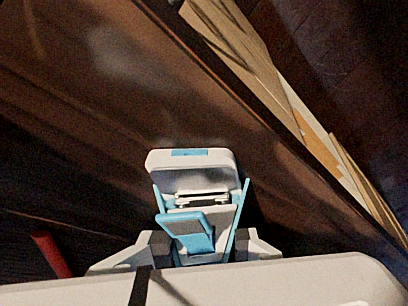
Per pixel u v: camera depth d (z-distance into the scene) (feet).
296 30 2.642
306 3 2.493
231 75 0.465
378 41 2.931
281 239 0.833
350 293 0.351
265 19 2.508
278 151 0.539
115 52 0.345
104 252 0.661
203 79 0.391
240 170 0.554
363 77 3.226
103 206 0.541
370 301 0.345
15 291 0.250
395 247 1.162
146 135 0.440
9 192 0.470
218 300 0.288
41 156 0.431
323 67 3.001
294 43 2.727
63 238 0.588
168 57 0.360
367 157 4.434
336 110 3.514
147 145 0.455
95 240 0.618
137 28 0.331
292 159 0.567
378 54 3.046
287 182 0.623
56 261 0.610
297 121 2.075
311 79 3.078
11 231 0.540
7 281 0.663
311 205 0.724
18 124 0.388
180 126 0.441
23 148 0.416
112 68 0.357
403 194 5.697
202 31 0.785
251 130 0.482
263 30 2.571
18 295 0.247
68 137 0.416
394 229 3.281
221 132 0.469
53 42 0.326
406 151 4.564
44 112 0.382
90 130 0.414
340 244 0.972
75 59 0.343
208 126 0.454
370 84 3.328
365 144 4.172
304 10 2.530
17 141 0.406
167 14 0.363
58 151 0.430
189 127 0.447
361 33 2.820
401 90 3.520
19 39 0.317
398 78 3.363
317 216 0.777
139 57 0.354
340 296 0.341
